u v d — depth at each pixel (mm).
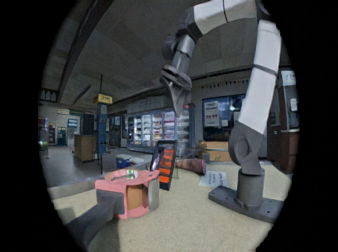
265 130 3342
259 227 118
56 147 5396
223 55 2761
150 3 1496
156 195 213
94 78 3800
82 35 1789
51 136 5330
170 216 191
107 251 102
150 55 2895
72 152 4604
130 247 118
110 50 2506
